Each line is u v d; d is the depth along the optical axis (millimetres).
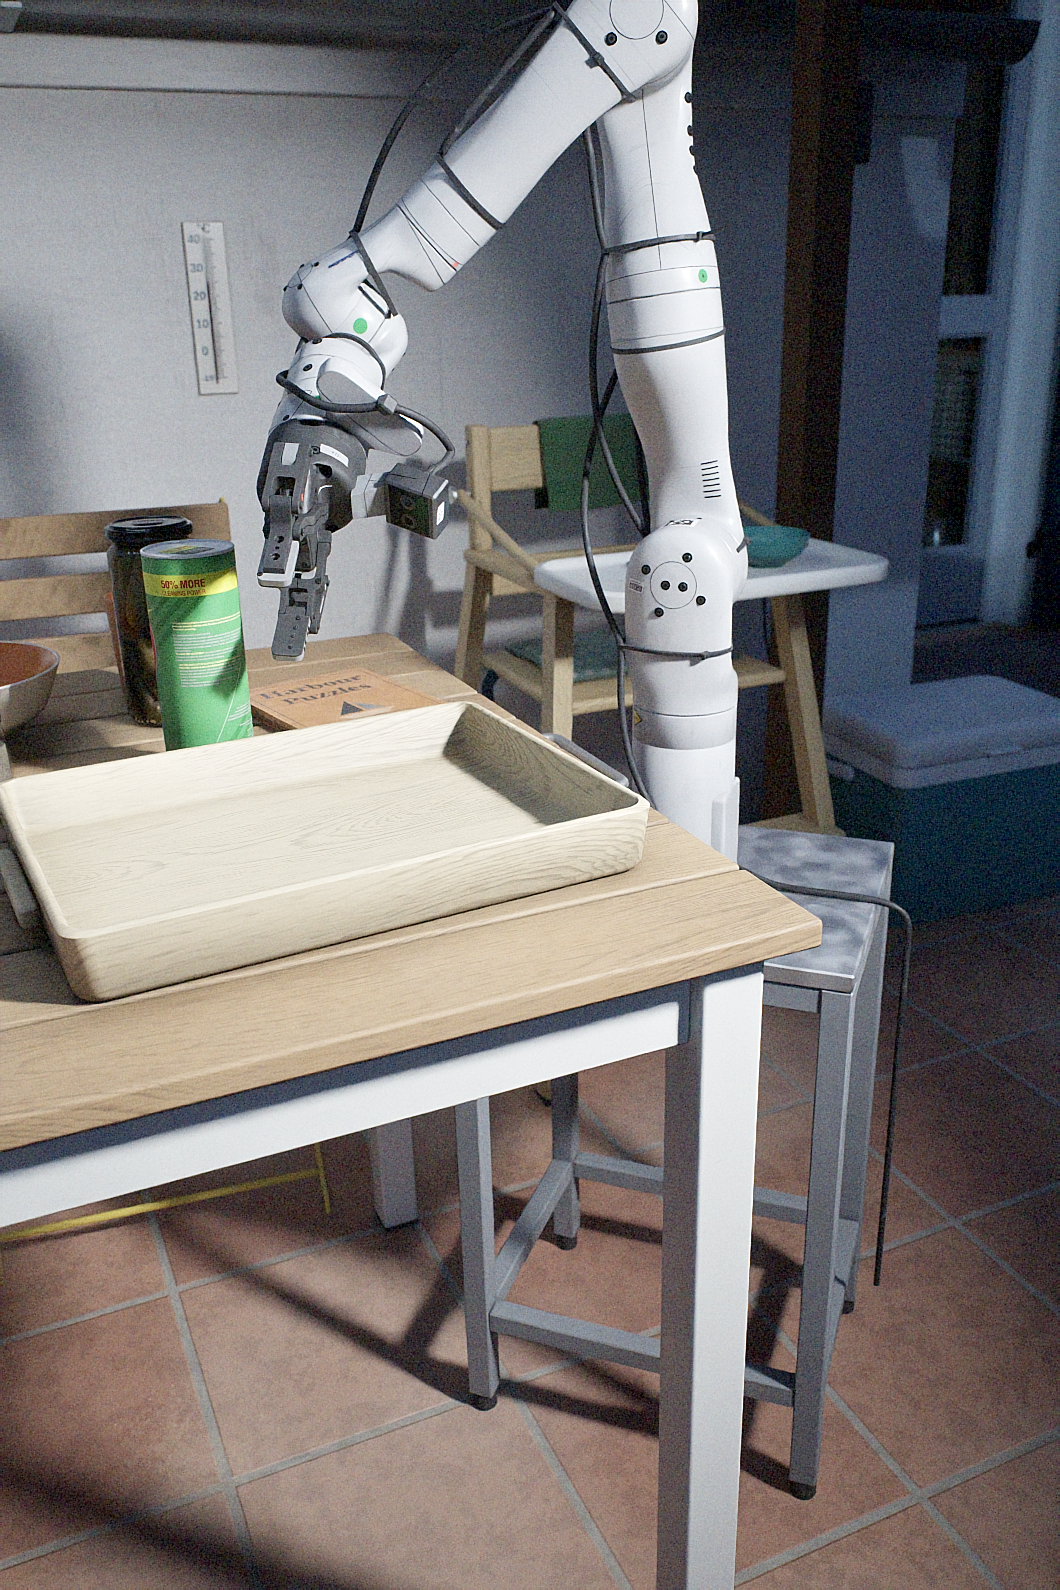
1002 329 4159
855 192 2323
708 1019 778
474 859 772
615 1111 1870
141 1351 1461
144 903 794
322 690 1195
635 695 1162
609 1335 1291
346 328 1053
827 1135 1112
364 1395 1396
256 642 2141
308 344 1017
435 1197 1701
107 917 778
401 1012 681
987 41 2137
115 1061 643
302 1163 1774
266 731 1125
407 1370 1428
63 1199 656
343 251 1043
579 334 2198
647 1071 1963
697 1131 806
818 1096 1102
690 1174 823
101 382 1921
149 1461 1322
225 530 1732
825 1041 1082
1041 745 2342
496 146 1000
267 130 1904
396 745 1018
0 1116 602
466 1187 1273
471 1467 1307
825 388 2038
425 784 975
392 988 705
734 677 1140
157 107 1837
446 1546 1225
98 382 1920
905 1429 1338
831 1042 1080
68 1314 1517
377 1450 1329
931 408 2537
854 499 2531
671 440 1105
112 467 1965
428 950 745
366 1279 1562
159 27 1789
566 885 816
